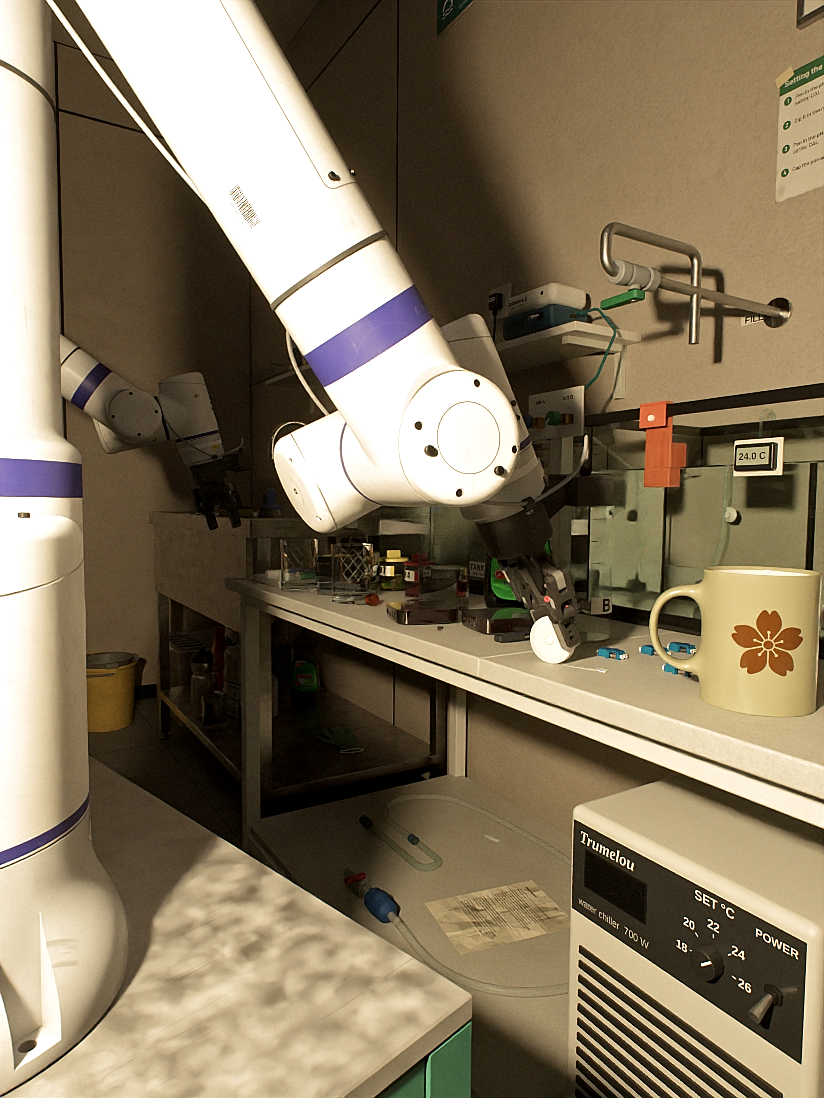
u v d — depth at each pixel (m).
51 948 0.379
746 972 0.657
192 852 0.594
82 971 0.389
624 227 1.013
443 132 2.079
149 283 3.287
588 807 0.841
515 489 0.713
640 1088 0.767
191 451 1.585
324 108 2.759
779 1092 0.632
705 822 0.804
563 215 1.671
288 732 2.286
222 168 0.454
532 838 1.638
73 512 0.557
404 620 1.040
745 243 1.282
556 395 1.270
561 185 1.674
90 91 3.112
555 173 1.689
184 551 2.327
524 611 1.038
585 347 1.474
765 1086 0.641
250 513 2.153
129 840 0.614
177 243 3.342
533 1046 1.009
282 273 0.478
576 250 1.638
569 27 1.637
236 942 0.473
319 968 0.448
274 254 0.473
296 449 0.627
